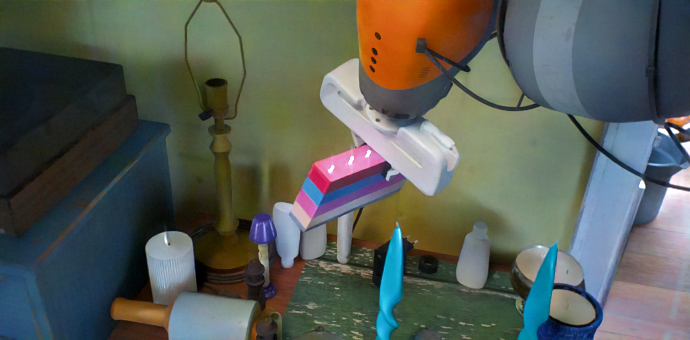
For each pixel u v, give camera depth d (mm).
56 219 1022
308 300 1166
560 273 1105
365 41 655
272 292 1166
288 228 1179
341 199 844
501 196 1289
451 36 604
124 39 1295
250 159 1379
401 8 588
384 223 1388
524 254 1142
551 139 1203
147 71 1322
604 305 2247
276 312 1042
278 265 1242
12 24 1336
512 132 1213
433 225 1362
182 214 1504
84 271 1093
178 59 1291
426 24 586
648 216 2621
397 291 913
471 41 624
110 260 1174
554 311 1015
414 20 587
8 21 1334
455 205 1324
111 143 1153
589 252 1290
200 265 1233
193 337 1019
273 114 1308
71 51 1338
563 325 981
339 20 1174
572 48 465
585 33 455
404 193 1337
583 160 1211
